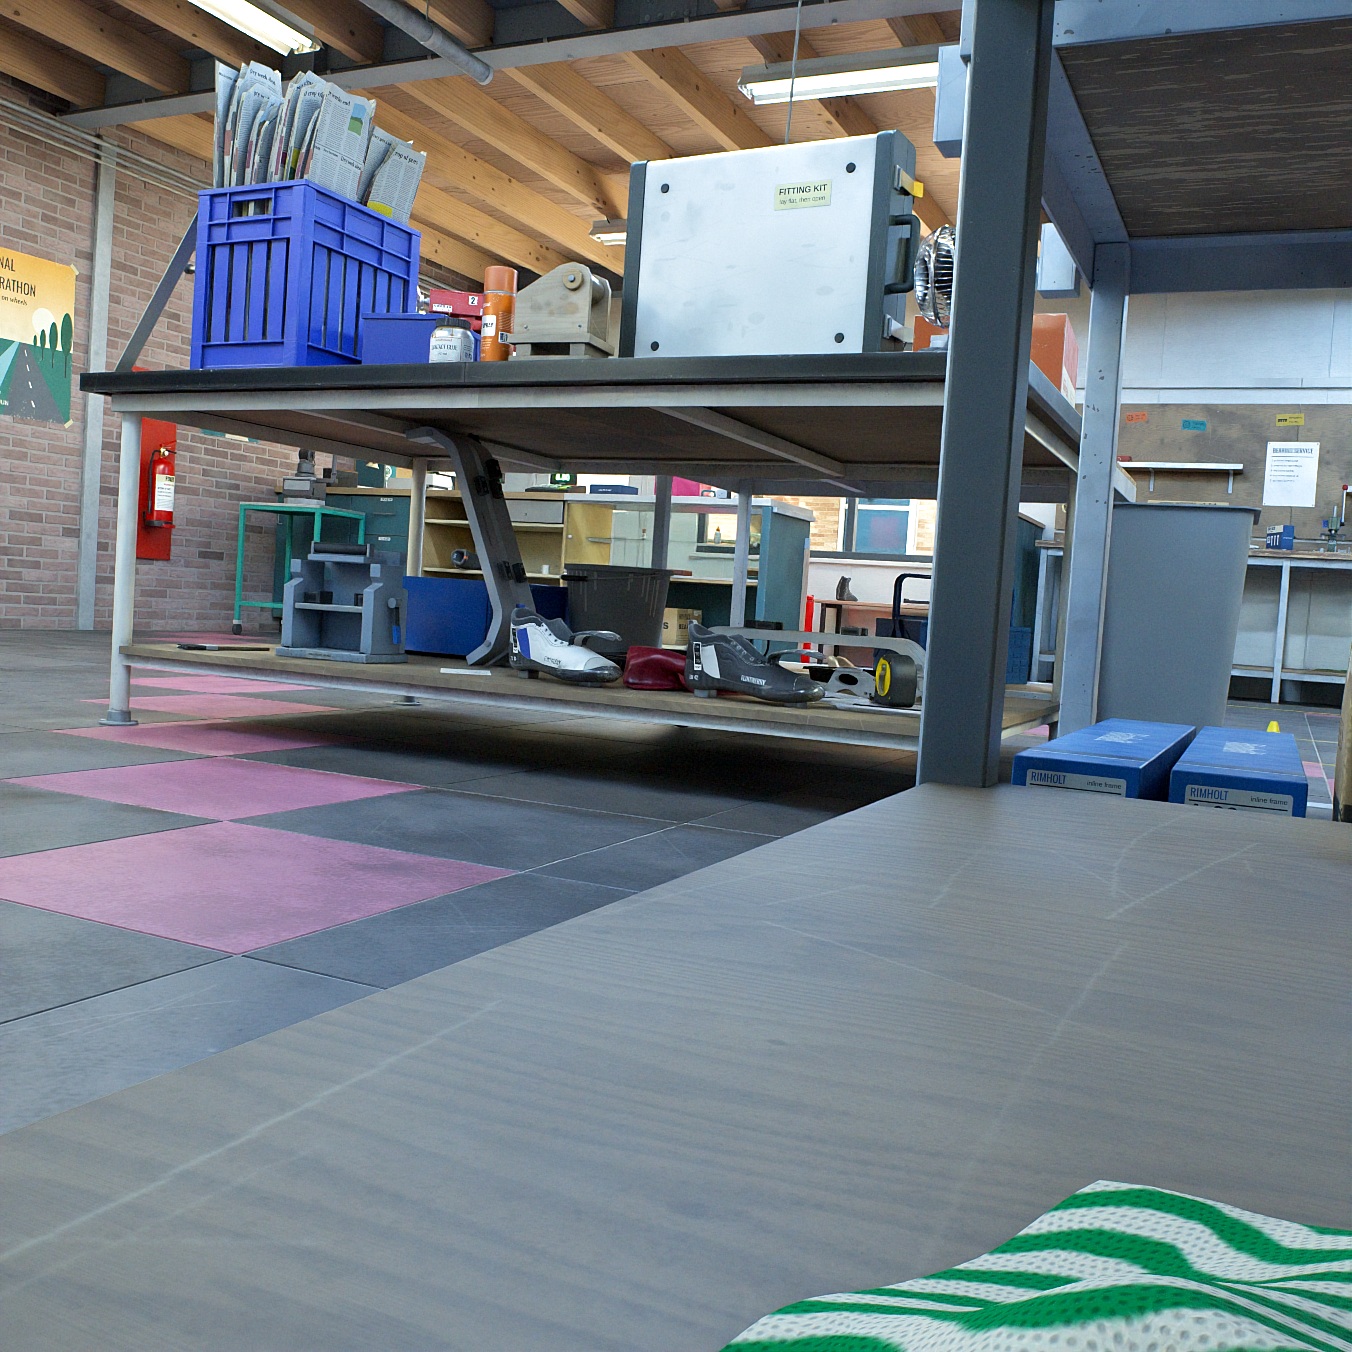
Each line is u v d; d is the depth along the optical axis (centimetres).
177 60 635.5
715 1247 19.3
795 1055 28.0
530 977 32.5
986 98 75.0
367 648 284.7
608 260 920.9
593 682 255.4
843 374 212.8
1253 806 85.0
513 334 243.8
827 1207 20.9
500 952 34.6
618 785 250.7
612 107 667.7
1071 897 46.5
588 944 36.0
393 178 286.8
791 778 278.1
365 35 581.5
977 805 68.6
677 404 231.0
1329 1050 30.5
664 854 184.8
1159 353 844.8
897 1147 23.5
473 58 541.8
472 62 541.6
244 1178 20.5
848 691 298.3
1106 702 270.4
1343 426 798.0
